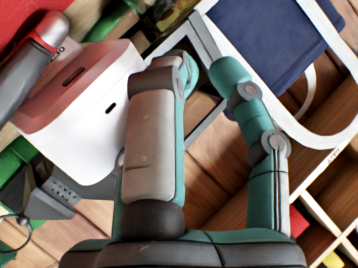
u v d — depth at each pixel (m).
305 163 0.553
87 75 0.159
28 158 0.423
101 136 0.165
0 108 0.151
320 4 0.441
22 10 0.136
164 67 0.107
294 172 0.559
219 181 0.657
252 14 0.422
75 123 0.153
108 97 0.163
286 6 0.429
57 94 0.159
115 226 0.143
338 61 0.651
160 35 0.218
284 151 0.144
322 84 0.655
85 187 0.298
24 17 0.144
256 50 0.435
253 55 0.436
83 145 0.158
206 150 0.639
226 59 0.168
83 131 0.157
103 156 0.168
